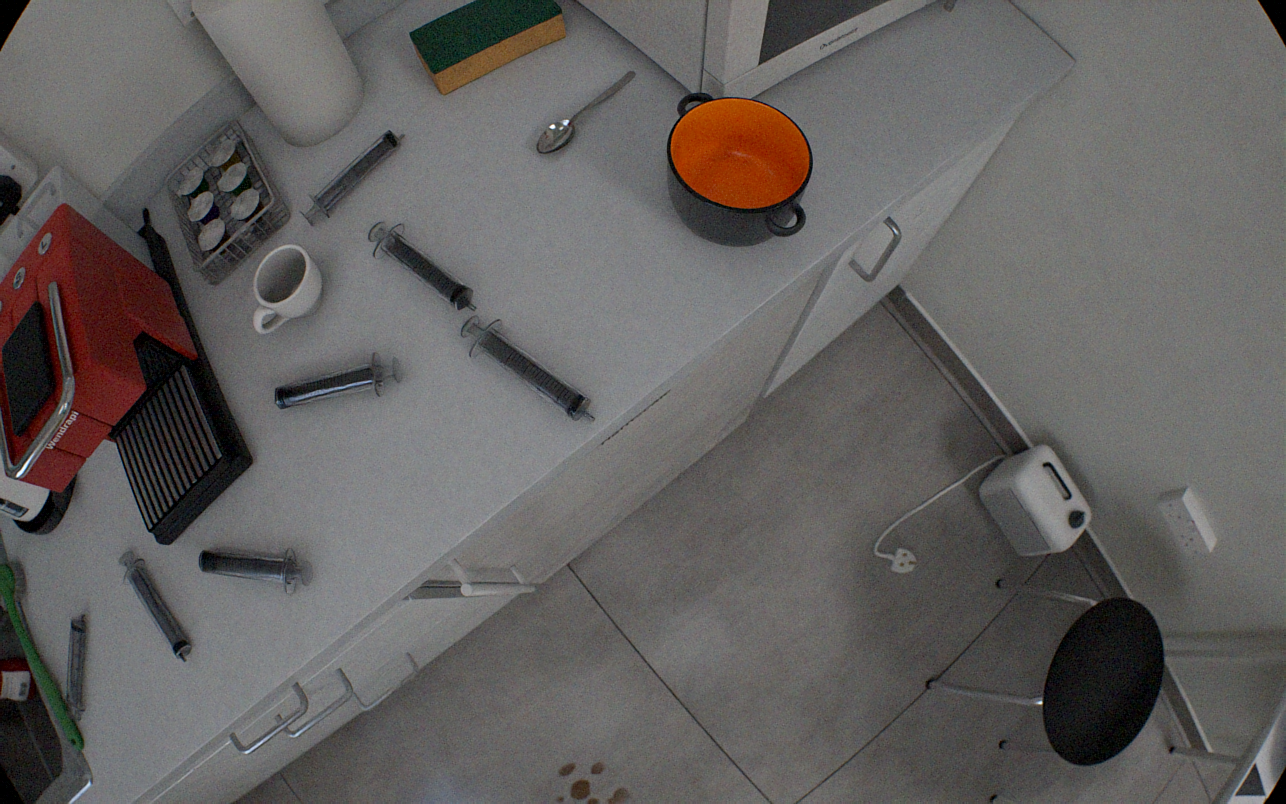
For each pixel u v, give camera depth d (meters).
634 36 0.605
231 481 0.513
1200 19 0.424
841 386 1.474
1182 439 0.873
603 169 0.596
